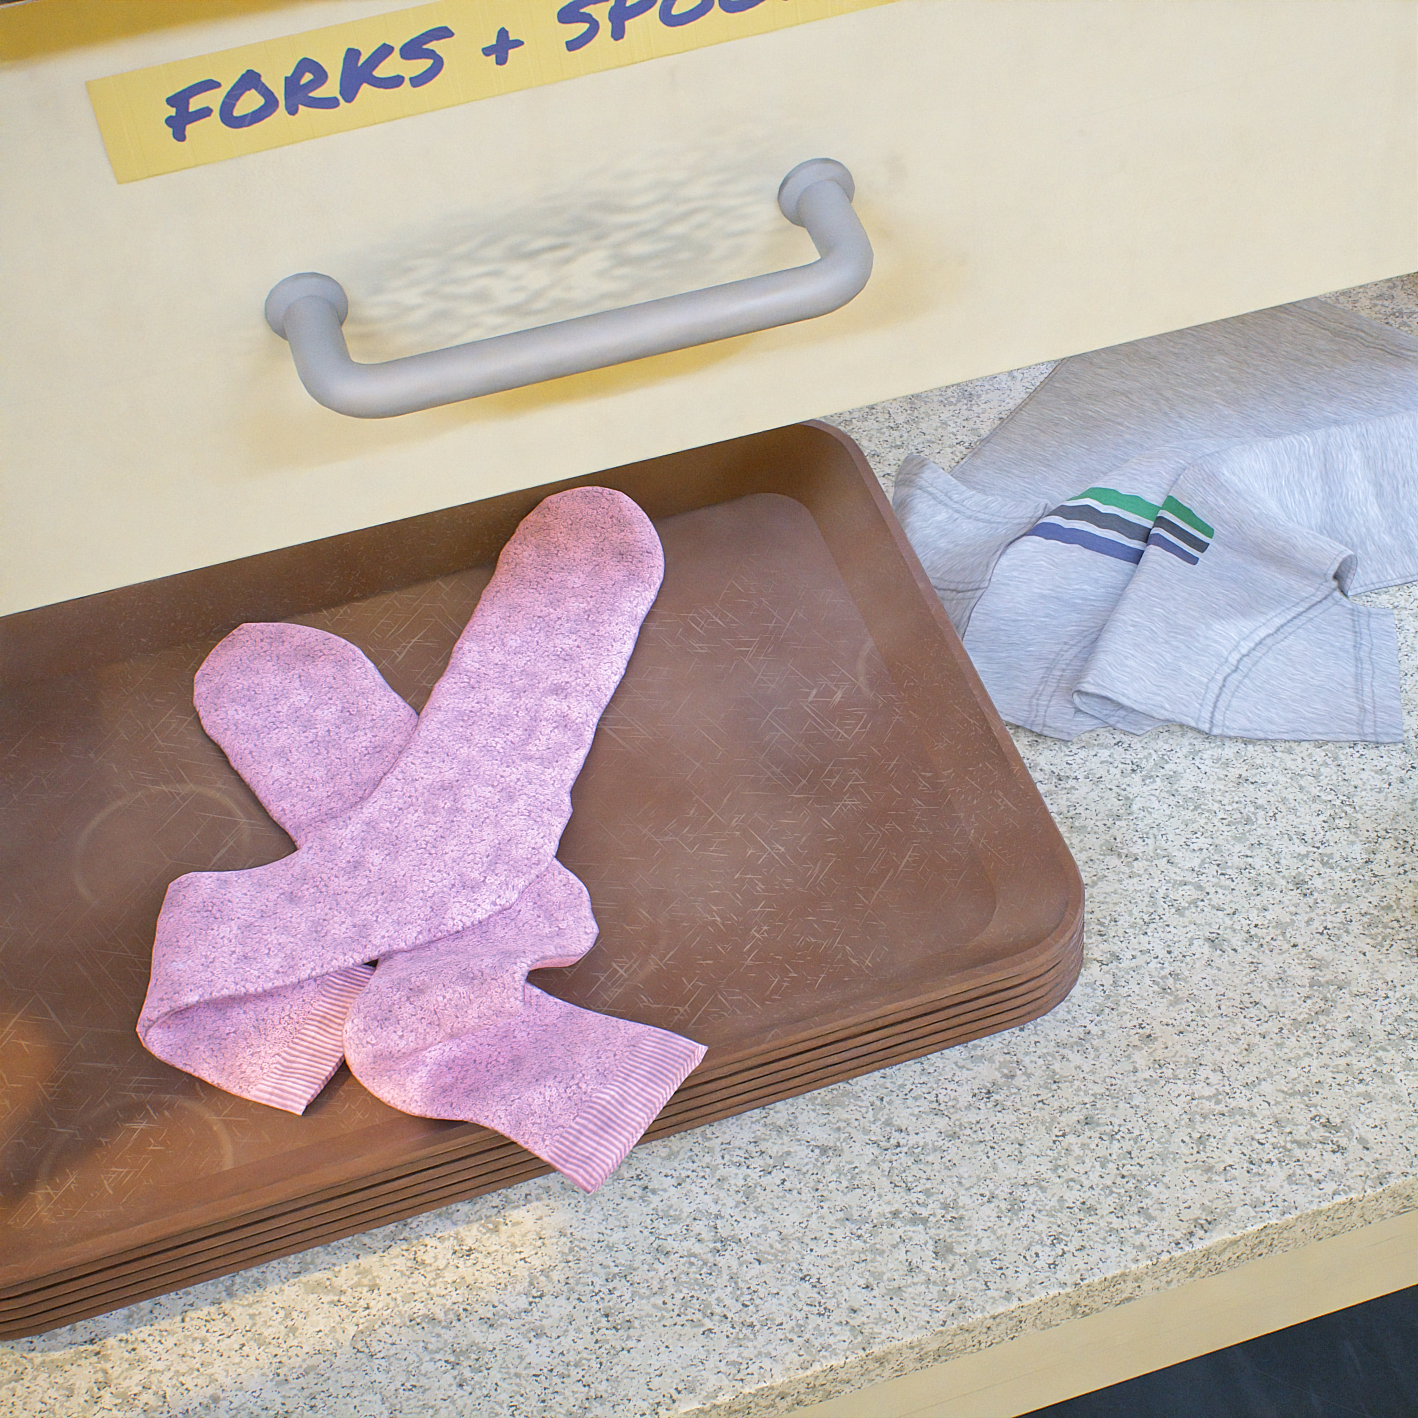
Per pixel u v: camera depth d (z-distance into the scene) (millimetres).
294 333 568
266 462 604
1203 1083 1078
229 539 615
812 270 576
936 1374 1036
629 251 598
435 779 1119
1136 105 617
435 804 1110
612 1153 991
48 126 531
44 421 577
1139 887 1144
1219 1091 1075
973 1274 1022
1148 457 1276
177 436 591
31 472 585
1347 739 1195
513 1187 1050
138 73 529
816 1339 1005
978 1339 1020
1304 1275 1080
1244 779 1182
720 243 605
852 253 581
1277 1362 1263
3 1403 992
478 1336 1007
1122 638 1218
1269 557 1247
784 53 576
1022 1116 1068
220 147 546
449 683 1163
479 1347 1004
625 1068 1012
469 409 613
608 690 1166
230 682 1166
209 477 602
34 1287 973
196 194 552
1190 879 1146
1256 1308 1086
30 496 589
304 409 598
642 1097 1003
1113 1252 1027
